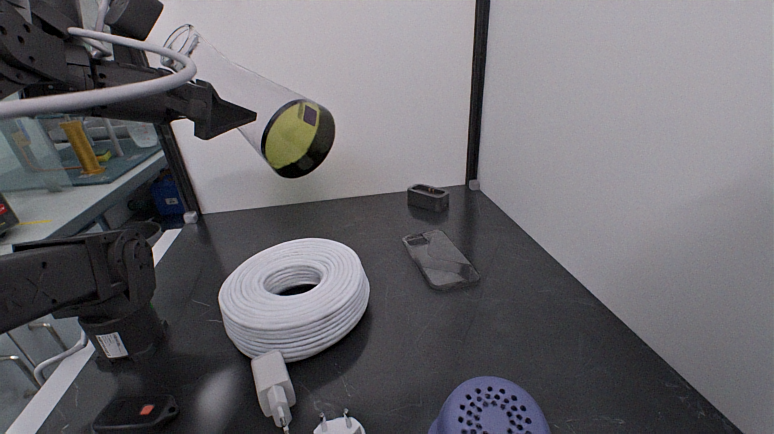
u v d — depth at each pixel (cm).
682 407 31.5
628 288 39.4
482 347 38.3
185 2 54.4
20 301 24.7
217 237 61.9
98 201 109.4
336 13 59.2
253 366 32.6
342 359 37.5
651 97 33.5
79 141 123.1
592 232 43.9
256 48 59.2
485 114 69.3
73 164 140.1
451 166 77.1
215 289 48.8
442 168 76.9
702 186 29.9
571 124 45.1
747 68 25.7
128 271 35.6
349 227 63.6
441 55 65.9
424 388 34.1
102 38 29.3
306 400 33.3
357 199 74.5
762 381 27.4
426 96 68.8
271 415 32.0
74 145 123.0
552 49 46.8
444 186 79.1
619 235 39.7
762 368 27.3
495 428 21.1
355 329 41.3
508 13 56.3
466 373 35.4
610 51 37.5
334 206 71.7
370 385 34.5
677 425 30.1
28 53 26.3
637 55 34.4
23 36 26.1
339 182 73.5
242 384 35.1
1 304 23.5
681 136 31.2
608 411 31.4
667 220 33.6
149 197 272.4
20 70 26.4
